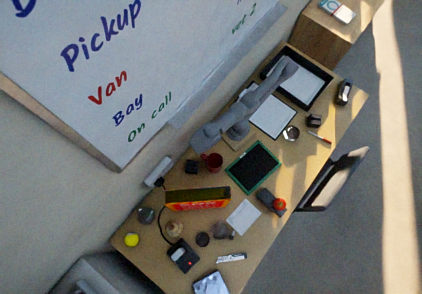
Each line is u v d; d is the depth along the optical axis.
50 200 0.617
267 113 1.446
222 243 1.225
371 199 2.080
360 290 1.868
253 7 0.879
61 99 0.436
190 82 0.834
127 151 0.767
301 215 2.013
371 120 2.304
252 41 0.997
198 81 0.884
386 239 1.988
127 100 0.601
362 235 1.989
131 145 0.764
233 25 0.835
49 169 0.543
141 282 1.286
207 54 0.808
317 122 1.401
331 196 1.242
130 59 0.519
